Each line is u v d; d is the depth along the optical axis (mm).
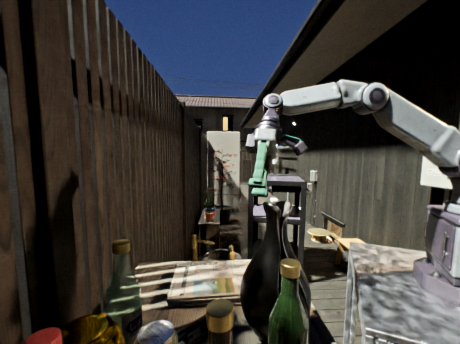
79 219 557
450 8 1730
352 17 2167
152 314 568
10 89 372
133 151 900
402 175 2185
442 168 608
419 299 584
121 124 800
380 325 493
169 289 675
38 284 430
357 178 2904
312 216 4324
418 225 2008
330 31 2412
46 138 420
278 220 458
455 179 606
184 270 731
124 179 821
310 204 4421
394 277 690
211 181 5122
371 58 2637
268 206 459
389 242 2352
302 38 2638
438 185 1687
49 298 446
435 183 1710
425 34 1942
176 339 356
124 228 817
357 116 2909
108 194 702
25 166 401
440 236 623
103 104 673
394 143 2287
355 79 2953
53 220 438
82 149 569
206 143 5283
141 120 987
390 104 552
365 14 2120
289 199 5773
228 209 4257
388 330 479
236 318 557
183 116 2012
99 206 649
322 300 2065
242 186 9789
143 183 1014
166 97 1449
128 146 869
